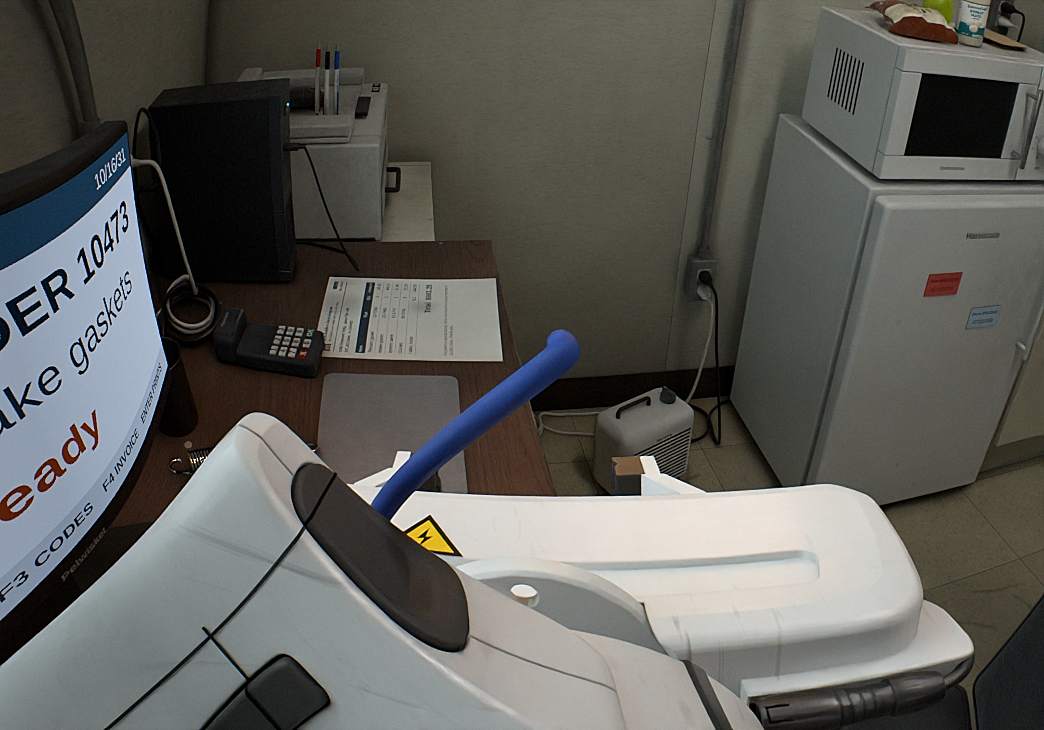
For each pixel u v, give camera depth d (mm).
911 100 1508
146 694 70
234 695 73
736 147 1969
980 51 1585
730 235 2065
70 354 414
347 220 1240
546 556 177
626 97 1806
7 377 367
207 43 1315
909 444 1813
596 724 84
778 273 1914
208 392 774
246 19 1350
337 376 904
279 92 964
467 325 1088
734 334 2201
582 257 1926
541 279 1906
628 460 259
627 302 2027
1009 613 1613
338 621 75
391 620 78
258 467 78
